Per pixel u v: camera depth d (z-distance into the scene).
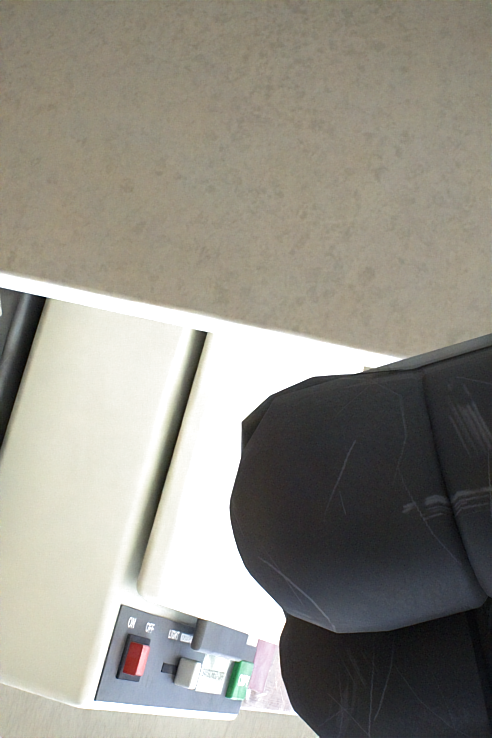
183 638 0.881
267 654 1.836
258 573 0.129
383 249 0.447
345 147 0.459
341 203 0.454
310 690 0.148
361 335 0.442
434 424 0.121
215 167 0.467
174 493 0.756
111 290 0.464
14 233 0.478
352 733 0.146
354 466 0.121
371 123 0.459
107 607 0.749
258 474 0.127
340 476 0.122
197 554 0.785
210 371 0.769
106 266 0.467
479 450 0.118
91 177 0.476
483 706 0.143
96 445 0.773
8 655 0.753
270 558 0.126
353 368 1.082
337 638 0.145
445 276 0.440
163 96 0.478
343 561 0.122
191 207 0.465
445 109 0.455
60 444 0.778
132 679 0.792
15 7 0.502
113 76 0.485
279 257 0.454
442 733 0.145
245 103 0.471
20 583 0.762
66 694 0.741
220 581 0.844
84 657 0.744
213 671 0.967
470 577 0.122
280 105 0.468
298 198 0.458
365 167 0.456
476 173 0.447
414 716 0.144
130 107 0.480
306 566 0.123
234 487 0.131
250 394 0.820
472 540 0.120
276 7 0.478
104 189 0.474
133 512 0.759
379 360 0.447
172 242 0.464
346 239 0.451
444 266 0.441
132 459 0.766
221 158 0.468
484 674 0.143
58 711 2.543
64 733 2.530
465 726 0.145
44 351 0.794
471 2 0.462
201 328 0.472
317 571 0.123
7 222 0.479
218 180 0.466
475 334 0.434
